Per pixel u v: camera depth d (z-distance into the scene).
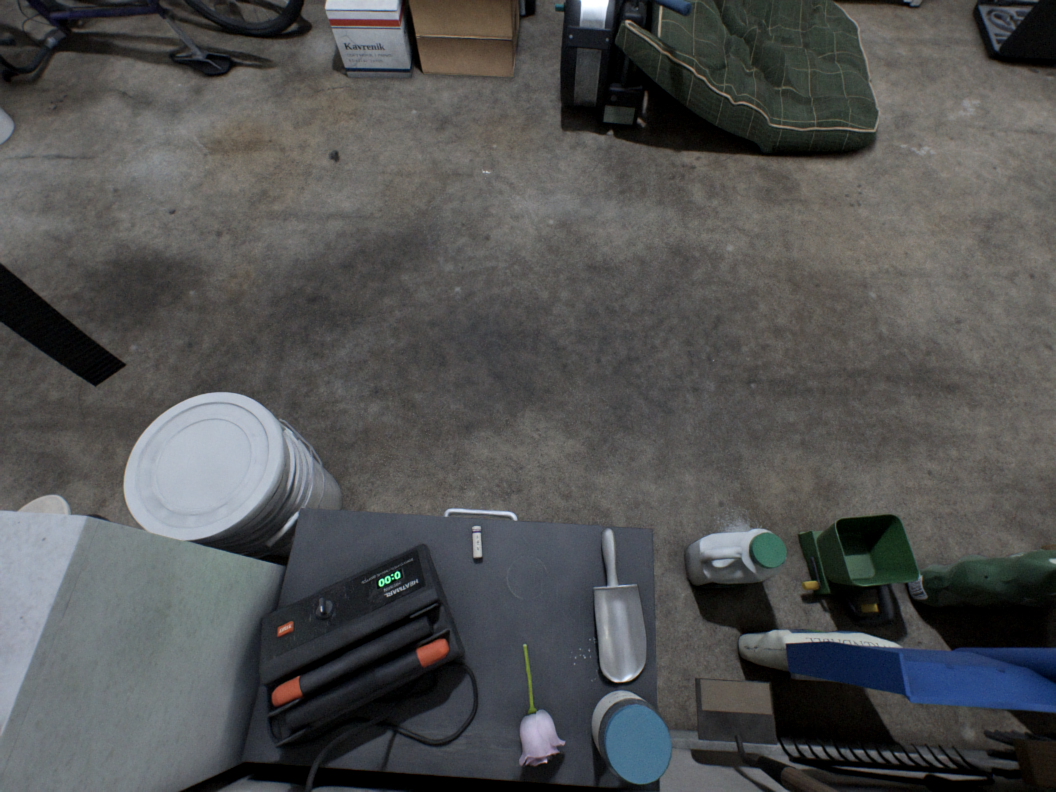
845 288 1.901
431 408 1.719
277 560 1.532
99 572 0.521
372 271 1.932
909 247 1.973
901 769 0.992
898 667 0.656
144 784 0.597
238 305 1.875
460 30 2.174
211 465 1.147
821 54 2.213
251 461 1.148
